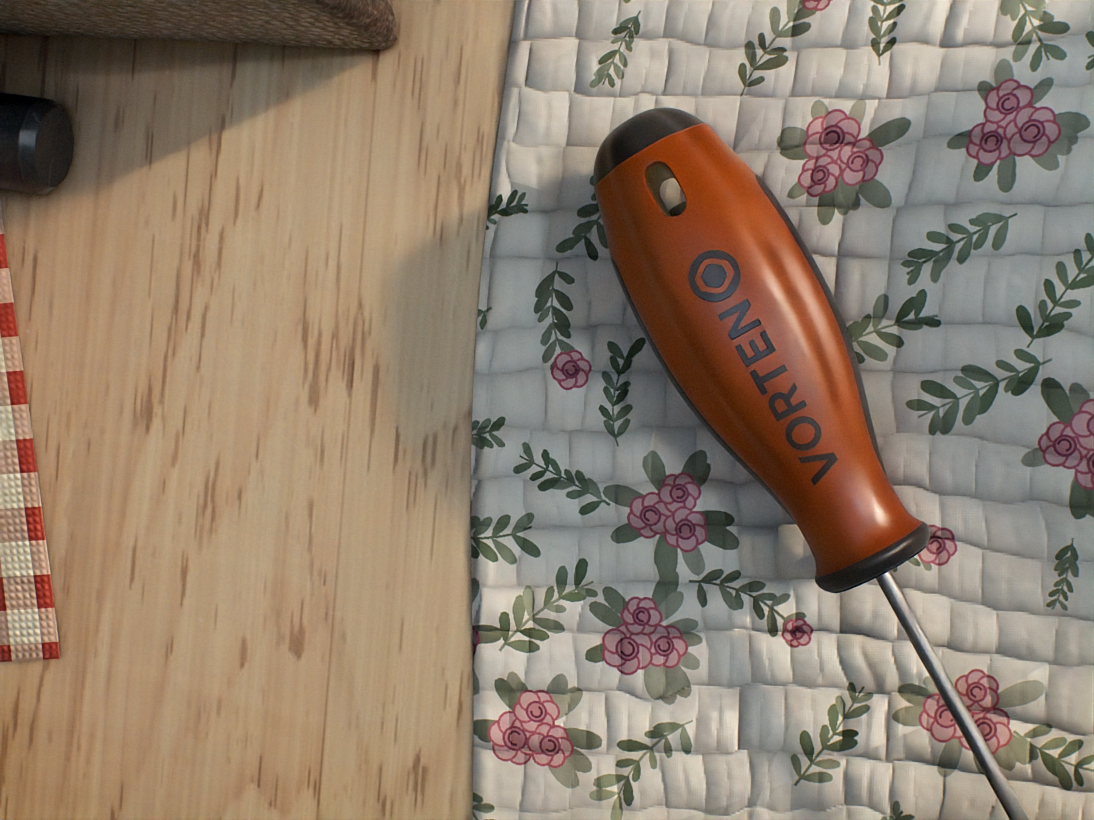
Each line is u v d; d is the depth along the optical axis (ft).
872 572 0.719
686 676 0.811
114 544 0.878
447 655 0.839
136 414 0.873
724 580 0.805
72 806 0.889
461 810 0.840
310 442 0.852
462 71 0.827
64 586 0.886
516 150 0.821
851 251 0.786
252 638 0.863
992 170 0.771
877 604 0.789
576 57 0.813
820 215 0.789
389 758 0.848
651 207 0.728
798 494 0.731
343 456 0.848
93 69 0.872
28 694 0.893
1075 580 0.769
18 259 0.885
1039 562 0.772
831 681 0.795
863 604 0.791
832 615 0.794
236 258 0.858
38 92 0.879
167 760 0.876
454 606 0.838
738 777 0.807
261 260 0.854
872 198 0.783
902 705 0.788
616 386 0.814
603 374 0.815
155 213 0.867
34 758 0.893
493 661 0.832
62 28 0.834
